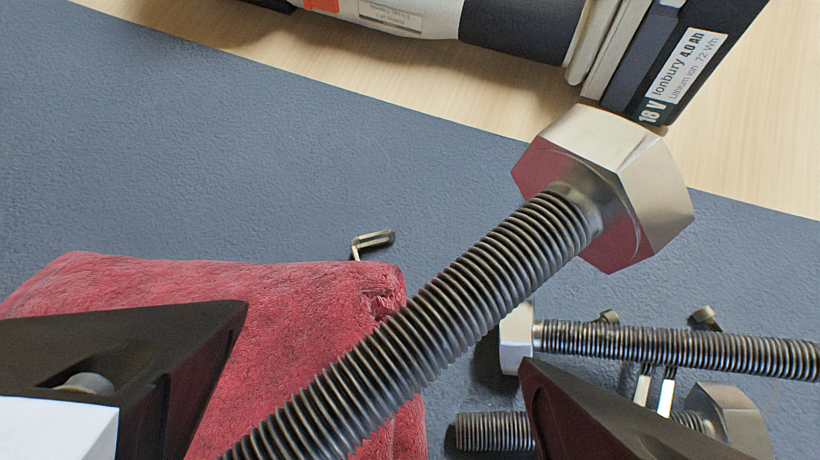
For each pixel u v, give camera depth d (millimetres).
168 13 417
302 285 255
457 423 250
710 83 393
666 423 98
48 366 65
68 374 66
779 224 324
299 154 342
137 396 61
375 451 218
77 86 364
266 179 332
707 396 243
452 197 329
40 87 362
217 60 379
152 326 88
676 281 305
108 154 338
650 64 329
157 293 264
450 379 275
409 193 330
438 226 319
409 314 111
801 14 425
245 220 318
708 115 379
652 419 99
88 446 50
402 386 107
